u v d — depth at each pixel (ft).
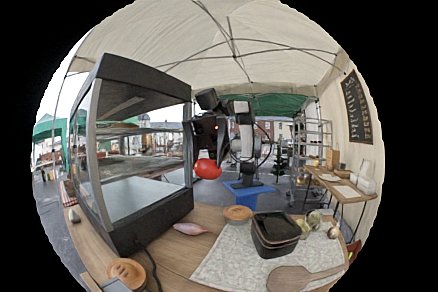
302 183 6.055
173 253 1.029
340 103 3.432
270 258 0.854
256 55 5.608
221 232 1.356
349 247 1.048
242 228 1.398
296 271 0.583
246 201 2.395
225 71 7.536
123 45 3.225
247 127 2.162
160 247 1.091
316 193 6.491
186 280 0.722
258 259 0.892
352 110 2.341
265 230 0.979
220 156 1.091
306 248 0.842
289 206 6.083
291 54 4.509
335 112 4.176
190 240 1.240
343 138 3.746
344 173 2.538
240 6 2.219
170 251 1.052
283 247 0.819
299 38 2.661
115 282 0.275
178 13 2.652
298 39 2.786
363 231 1.000
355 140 2.505
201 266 0.873
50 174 7.600
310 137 9.247
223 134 1.052
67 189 1.601
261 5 1.594
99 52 2.678
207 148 1.292
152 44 4.055
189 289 0.631
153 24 2.856
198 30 4.118
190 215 1.755
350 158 3.155
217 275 0.769
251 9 2.202
